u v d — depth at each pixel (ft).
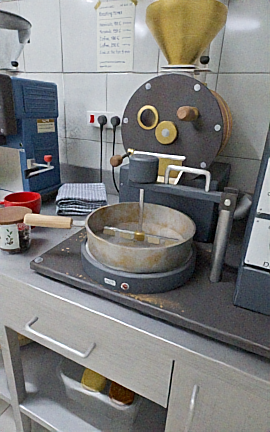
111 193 3.606
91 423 2.662
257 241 1.348
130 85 3.085
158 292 1.592
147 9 1.786
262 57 2.468
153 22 1.777
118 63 3.055
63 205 2.800
